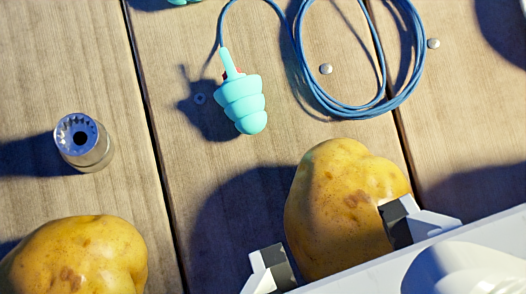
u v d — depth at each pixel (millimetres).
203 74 662
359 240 573
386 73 663
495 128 653
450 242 289
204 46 666
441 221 415
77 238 578
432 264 283
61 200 648
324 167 585
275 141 653
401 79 660
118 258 582
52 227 587
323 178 582
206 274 638
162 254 641
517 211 392
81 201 648
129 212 646
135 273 593
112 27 669
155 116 658
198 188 648
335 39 665
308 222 580
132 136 655
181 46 666
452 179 647
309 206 581
